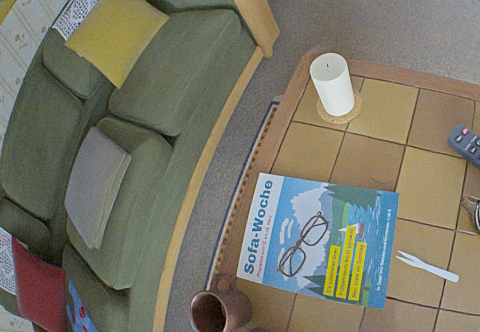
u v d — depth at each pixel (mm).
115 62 683
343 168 529
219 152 1112
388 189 515
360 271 456
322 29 1361
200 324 343
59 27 393
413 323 430
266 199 500
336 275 453
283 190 507
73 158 634
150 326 675
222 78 956
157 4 904
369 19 1383
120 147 629
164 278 770
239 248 471
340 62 466
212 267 930
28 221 332
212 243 971
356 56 1287
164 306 759
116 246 554
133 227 609
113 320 476
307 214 491
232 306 367
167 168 744
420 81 600
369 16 1392
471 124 563
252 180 519
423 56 1286
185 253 950
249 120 1167
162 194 758
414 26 1362
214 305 404
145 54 802
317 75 456
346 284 448
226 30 861
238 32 936
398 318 433
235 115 1178
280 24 1388
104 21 575
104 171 555
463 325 427
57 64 454
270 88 1227
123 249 565
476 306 438
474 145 520
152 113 704
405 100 582
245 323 404
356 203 499
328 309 438
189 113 801
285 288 443
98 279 527
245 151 1113
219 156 1106
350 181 520
